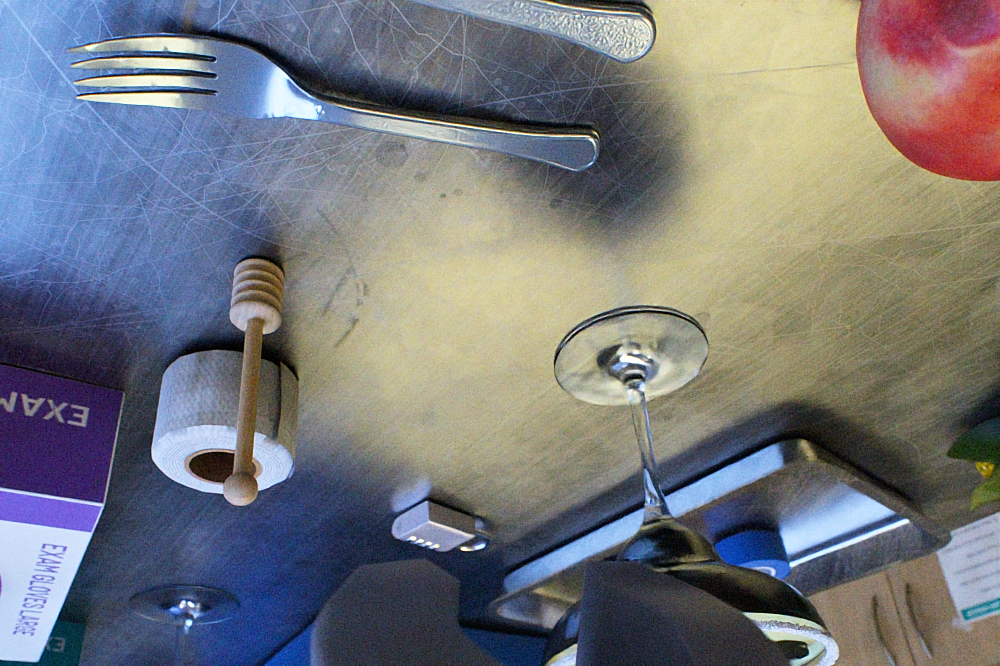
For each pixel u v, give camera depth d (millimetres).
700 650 143
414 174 327
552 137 311
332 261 364
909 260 394
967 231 381
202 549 593
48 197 324
